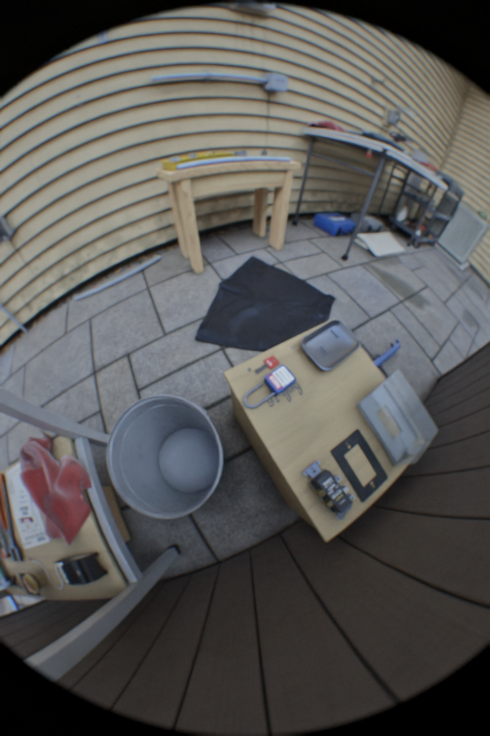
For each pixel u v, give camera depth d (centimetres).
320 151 81.1
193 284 91.3
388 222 160.7
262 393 35.3
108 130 32.9
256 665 6.1
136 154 50.6
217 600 22.1
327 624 9.6
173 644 10.5
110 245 82.8
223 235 115.0
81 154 35.6
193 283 91.6
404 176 112.8
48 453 26.6
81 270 82.9
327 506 24.5
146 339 76.6
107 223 72.1
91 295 91.1
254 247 107.5
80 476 27.8
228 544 45.4
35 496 19.8
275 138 68.1
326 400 34.8
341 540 26.1
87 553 21.7
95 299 89.2
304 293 88.7
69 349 74.5
